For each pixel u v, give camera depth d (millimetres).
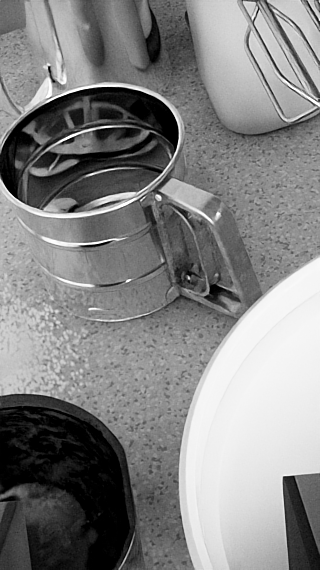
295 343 450
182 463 390
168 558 494
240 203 633
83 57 666
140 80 690
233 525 418
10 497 504
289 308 445
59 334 593
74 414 469
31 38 679
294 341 449
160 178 529
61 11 643
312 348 459
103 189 643
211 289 586
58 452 495
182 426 539
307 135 660
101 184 640
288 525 163
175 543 498
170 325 583
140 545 441
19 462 502
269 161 652
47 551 493
